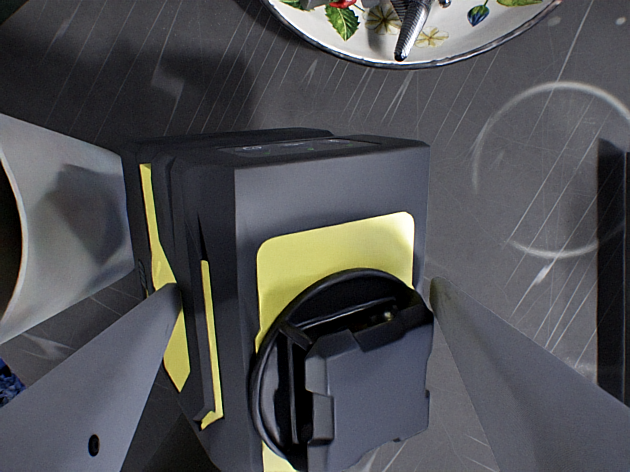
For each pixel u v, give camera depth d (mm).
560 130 309
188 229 126
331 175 130
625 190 312
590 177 312
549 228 315
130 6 308
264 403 135
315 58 309
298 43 308
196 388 147
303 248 132
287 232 127
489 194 314
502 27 262
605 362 323
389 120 311
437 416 329
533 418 86
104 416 91
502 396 96
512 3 271
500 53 306
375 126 312
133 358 108
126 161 177
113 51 311
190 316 137
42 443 79
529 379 95
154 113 314
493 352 105
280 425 140
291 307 132
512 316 321
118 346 109
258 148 144
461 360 120
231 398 137
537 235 316
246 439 139
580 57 305
